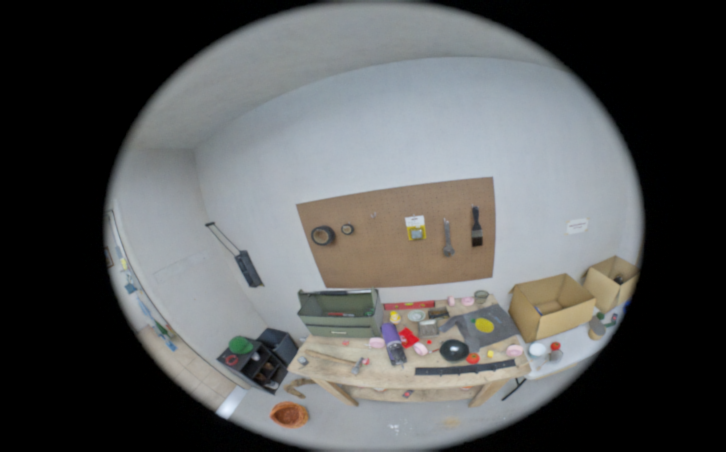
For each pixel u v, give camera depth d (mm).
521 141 664
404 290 1057
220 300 1142
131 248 518
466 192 787
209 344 869
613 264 633
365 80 696
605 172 554
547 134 610
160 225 765
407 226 845
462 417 601
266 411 714
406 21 313
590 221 683
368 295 997
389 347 557
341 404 883
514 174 730
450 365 559
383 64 646
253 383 841
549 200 724
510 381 774
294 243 1085
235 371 799
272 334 1533
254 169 966
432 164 798
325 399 933
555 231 765
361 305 1027
